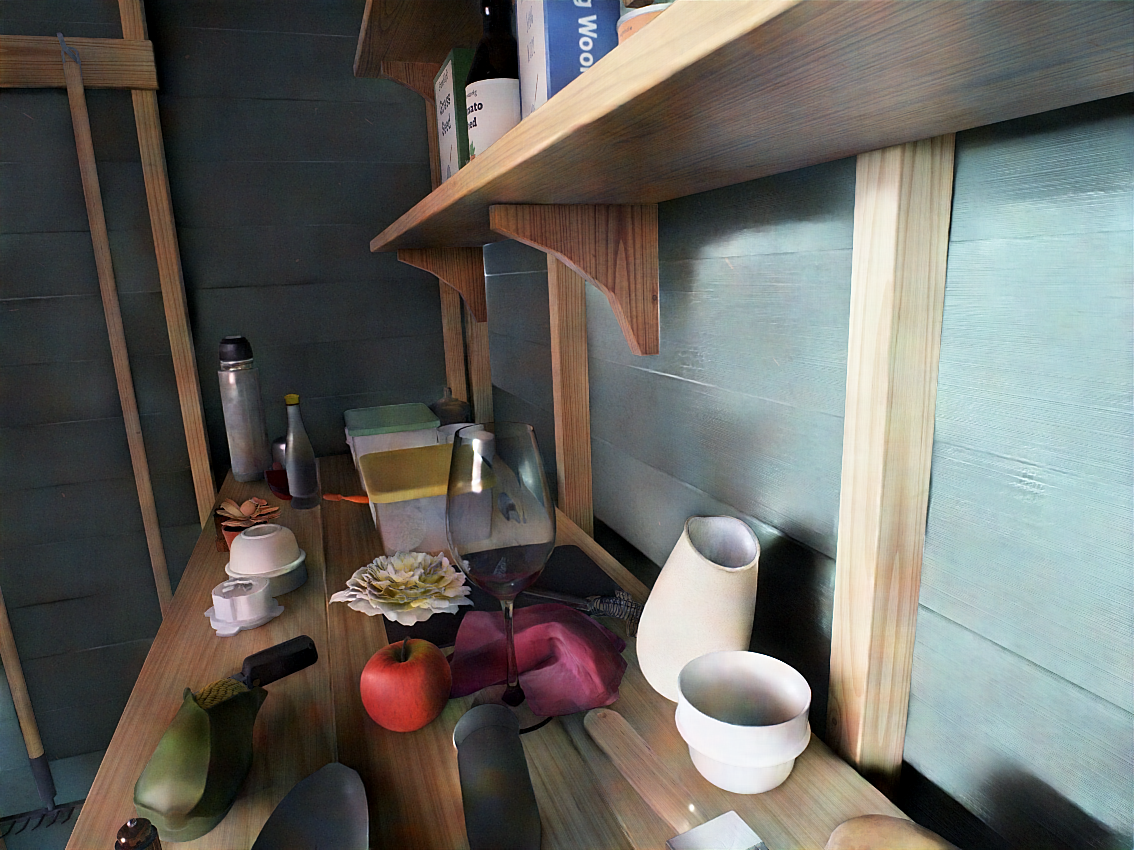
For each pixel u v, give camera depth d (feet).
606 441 3.087
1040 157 1.128
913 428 1.368
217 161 4.198
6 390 4.046
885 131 1.078
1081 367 1.099
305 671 1.951
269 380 4.568
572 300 3.070
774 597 1.991
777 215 1.793
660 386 2.533
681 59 0.700
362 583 2.201
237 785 1.380
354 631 2.170
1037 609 1.229
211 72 4.086
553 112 1.050
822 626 1.800
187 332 4.203
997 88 0.824
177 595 2.475
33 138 3.846
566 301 3.061
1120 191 1.019
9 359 4.012
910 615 1.478
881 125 1.031
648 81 0.772
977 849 1.408
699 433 2.307
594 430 3.210
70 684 4.487
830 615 1.765
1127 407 1.039
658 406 2.568
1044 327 1.150
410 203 4.650
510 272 4.227
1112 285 1.039
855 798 1.389
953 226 1.304
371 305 4.695
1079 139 1.065
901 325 1.303
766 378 1.908
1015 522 1.253
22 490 4.179
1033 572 1.230
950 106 0.915
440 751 1.593
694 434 2.340
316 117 4.349
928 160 1.248
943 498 1.402
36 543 4.263
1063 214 1.105
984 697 1.346
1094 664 1.139
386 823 1.380
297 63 4.240
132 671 4.612
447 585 2.257
